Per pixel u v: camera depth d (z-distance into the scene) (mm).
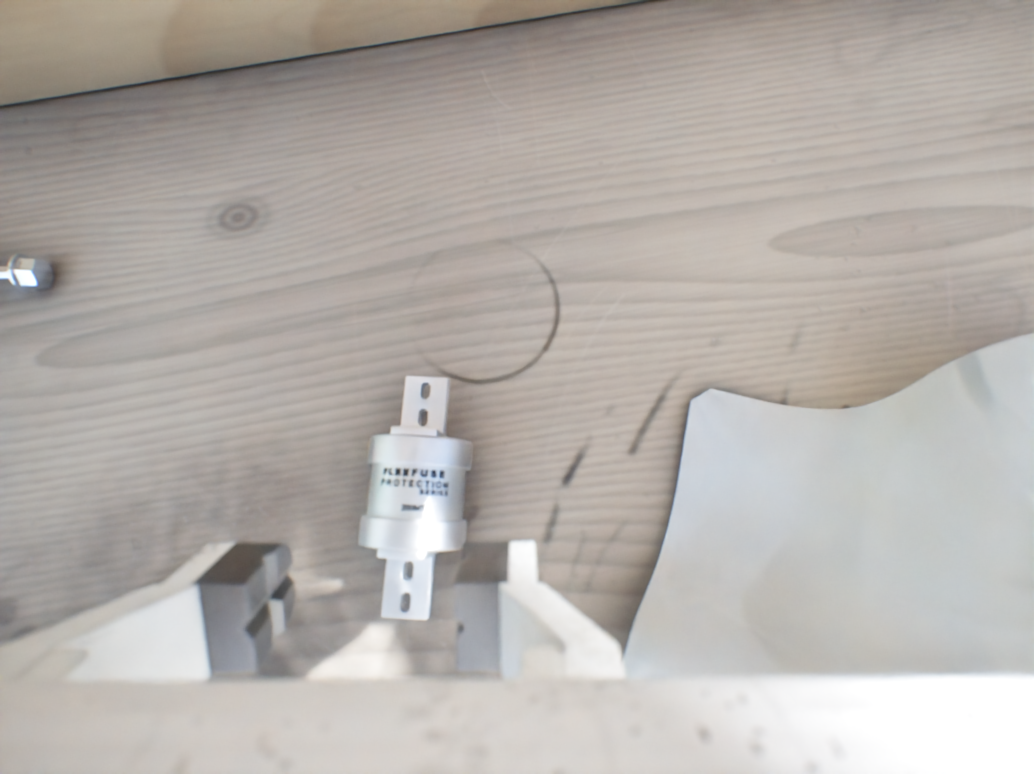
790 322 174
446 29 195
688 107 192
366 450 165
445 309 176
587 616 155
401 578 141
